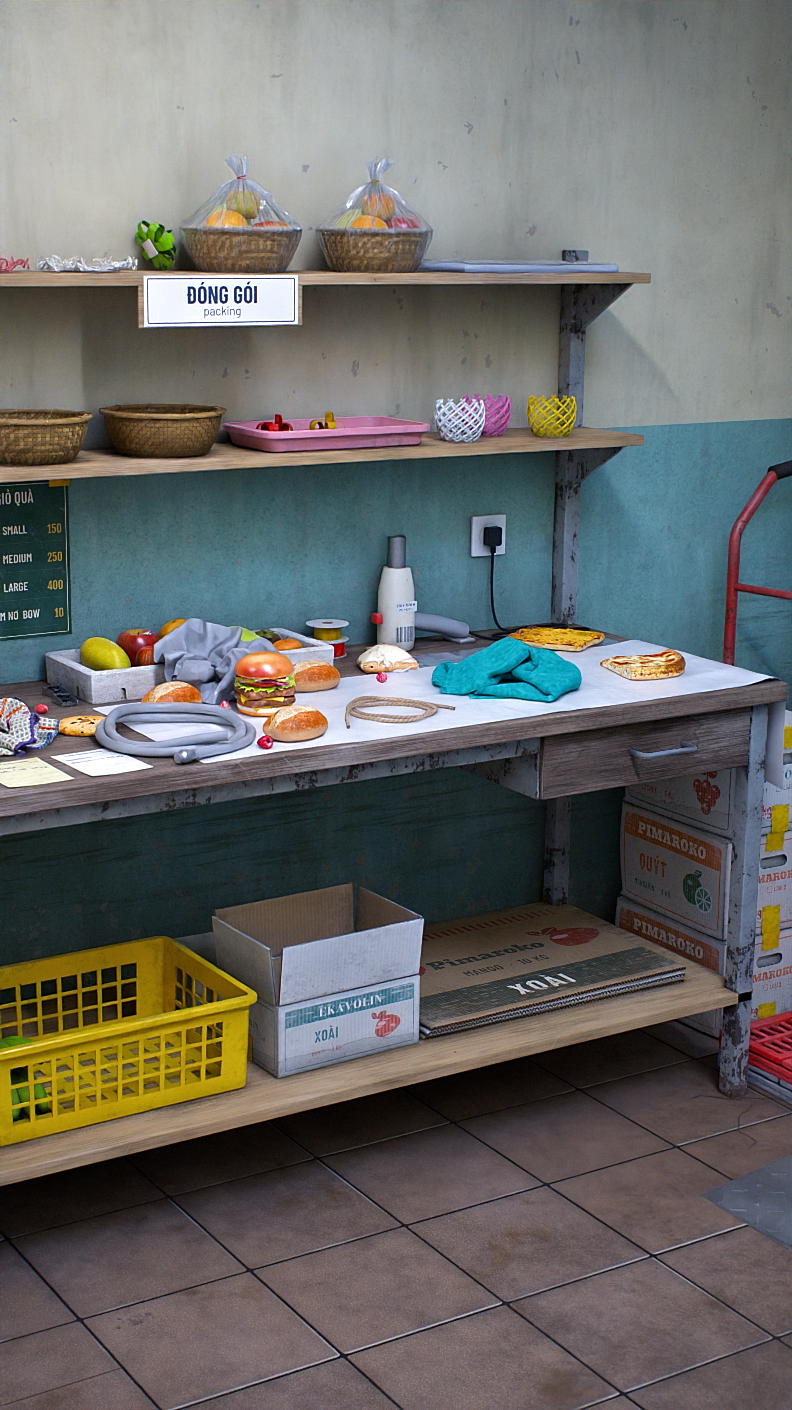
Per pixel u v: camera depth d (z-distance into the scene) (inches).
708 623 181.74
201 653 144.95
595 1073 162.22
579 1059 164.91
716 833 165.86
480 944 161.99
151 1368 119.71
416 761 135.62
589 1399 117.16
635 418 172.63
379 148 154.28
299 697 143.48
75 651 147.70
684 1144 149.97
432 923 170.33
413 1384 118.44
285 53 148.55
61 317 143.51
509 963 158.04
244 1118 133.59
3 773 122.81
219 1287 128.90
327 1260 132.43
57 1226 136.56
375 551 161.44
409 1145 149.11
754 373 178.66
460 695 144.73
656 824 172.11
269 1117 134.65
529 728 138.14
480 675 144.22
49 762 125.61
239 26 146.21
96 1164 145.48
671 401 174.34
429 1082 160.14
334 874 165.66
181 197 146.50
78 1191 141.41
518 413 166.09
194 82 145.24
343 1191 141.90
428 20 154.29
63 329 143.77
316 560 158.71
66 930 153.62
